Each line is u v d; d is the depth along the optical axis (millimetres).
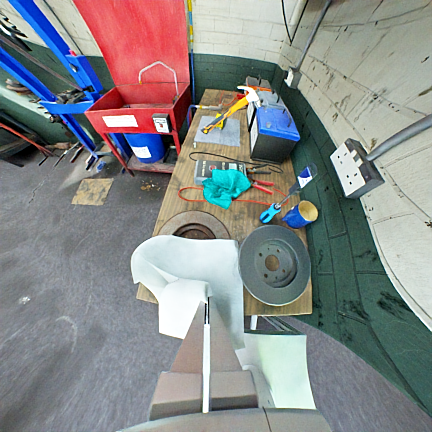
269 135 511
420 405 179
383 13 268
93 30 739
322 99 427
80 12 701
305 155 554
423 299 167
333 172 386
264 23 699
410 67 211
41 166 1670
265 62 907
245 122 798
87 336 838
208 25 738
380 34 260
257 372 345
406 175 190
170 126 900
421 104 191
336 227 352
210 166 528
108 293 1022
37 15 654
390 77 228
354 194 277
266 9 656
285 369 362
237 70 1002
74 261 1110
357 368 831
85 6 683
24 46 755
